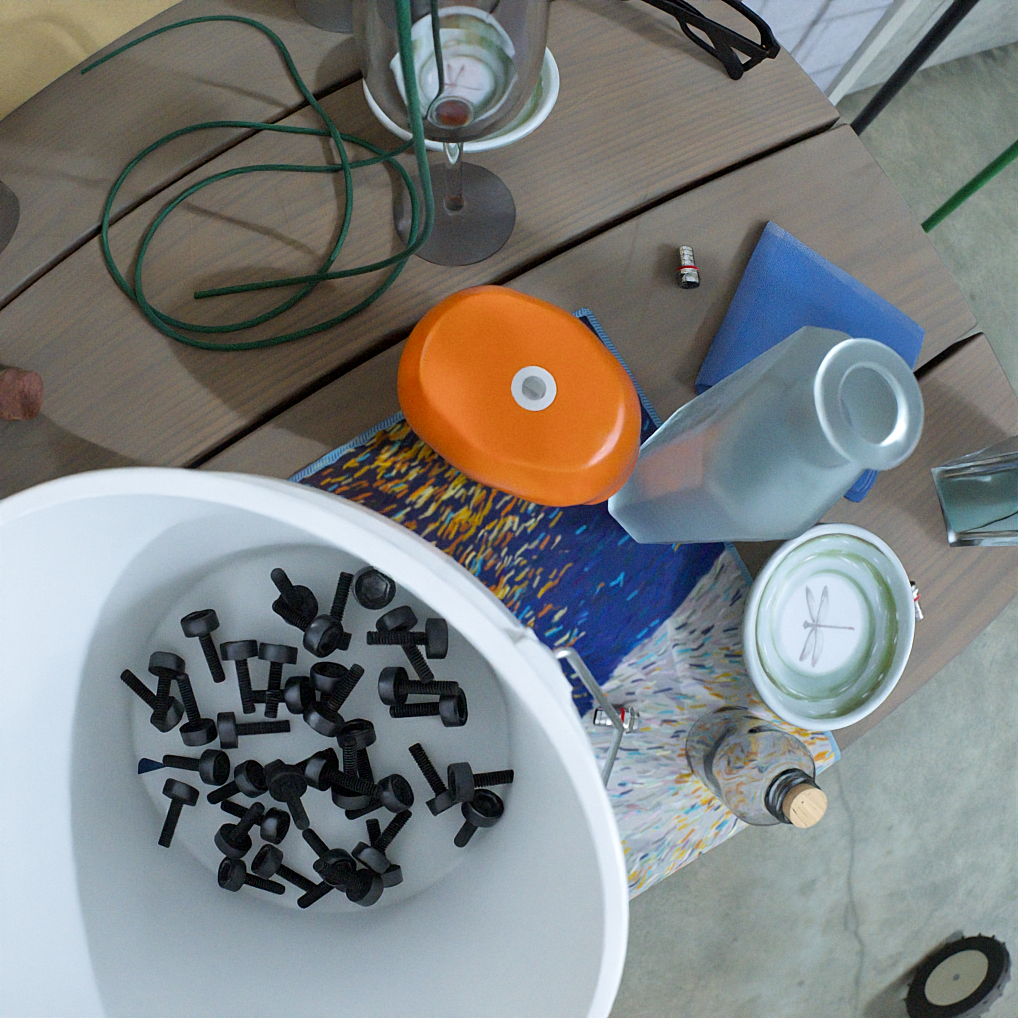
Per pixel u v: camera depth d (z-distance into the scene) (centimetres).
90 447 33.8
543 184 34.2
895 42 100.3
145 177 34.3
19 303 34.1
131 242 34.1
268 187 34.2
